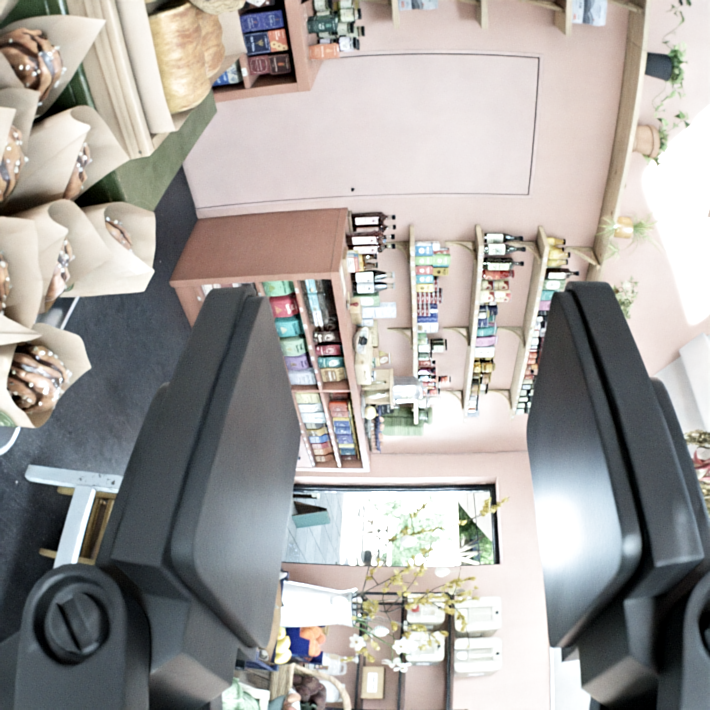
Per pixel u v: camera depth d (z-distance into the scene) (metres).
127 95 0.402
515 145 2.723
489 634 3.857
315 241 2.933
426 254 3.130
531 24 2.154
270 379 0.070
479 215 3.114
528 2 2.036
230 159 2.893
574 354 0.056
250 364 0.061
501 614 4.147
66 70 0.345
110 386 2.225
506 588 4.299
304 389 3.560
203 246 3.016
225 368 0.057
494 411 4.642
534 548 4.512
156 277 2.687
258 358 0.064
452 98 2.542
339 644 4.108
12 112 0.250
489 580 4.369
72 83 0.381
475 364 3.978
